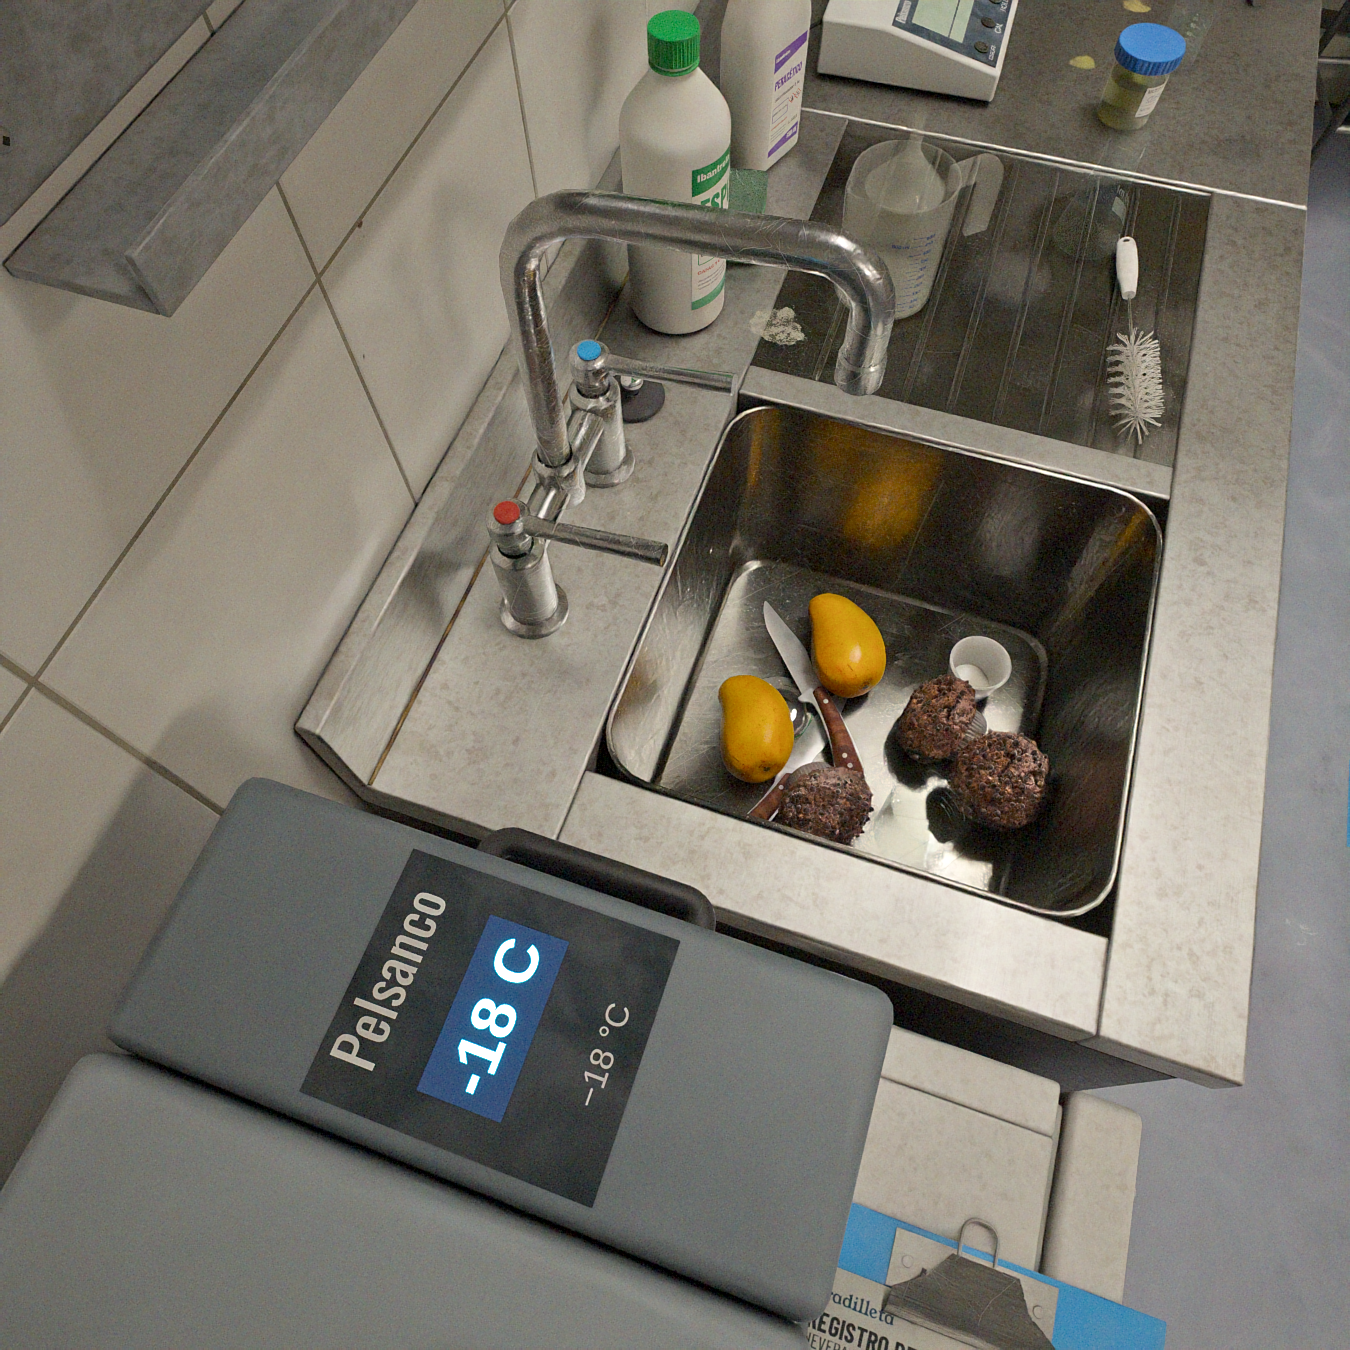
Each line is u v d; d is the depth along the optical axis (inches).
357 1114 14.14
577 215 18.87
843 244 17.69
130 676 17.51
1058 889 28.78
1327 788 63.08
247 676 21.03
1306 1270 51.13
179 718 19.20
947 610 38.77
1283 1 42.50
